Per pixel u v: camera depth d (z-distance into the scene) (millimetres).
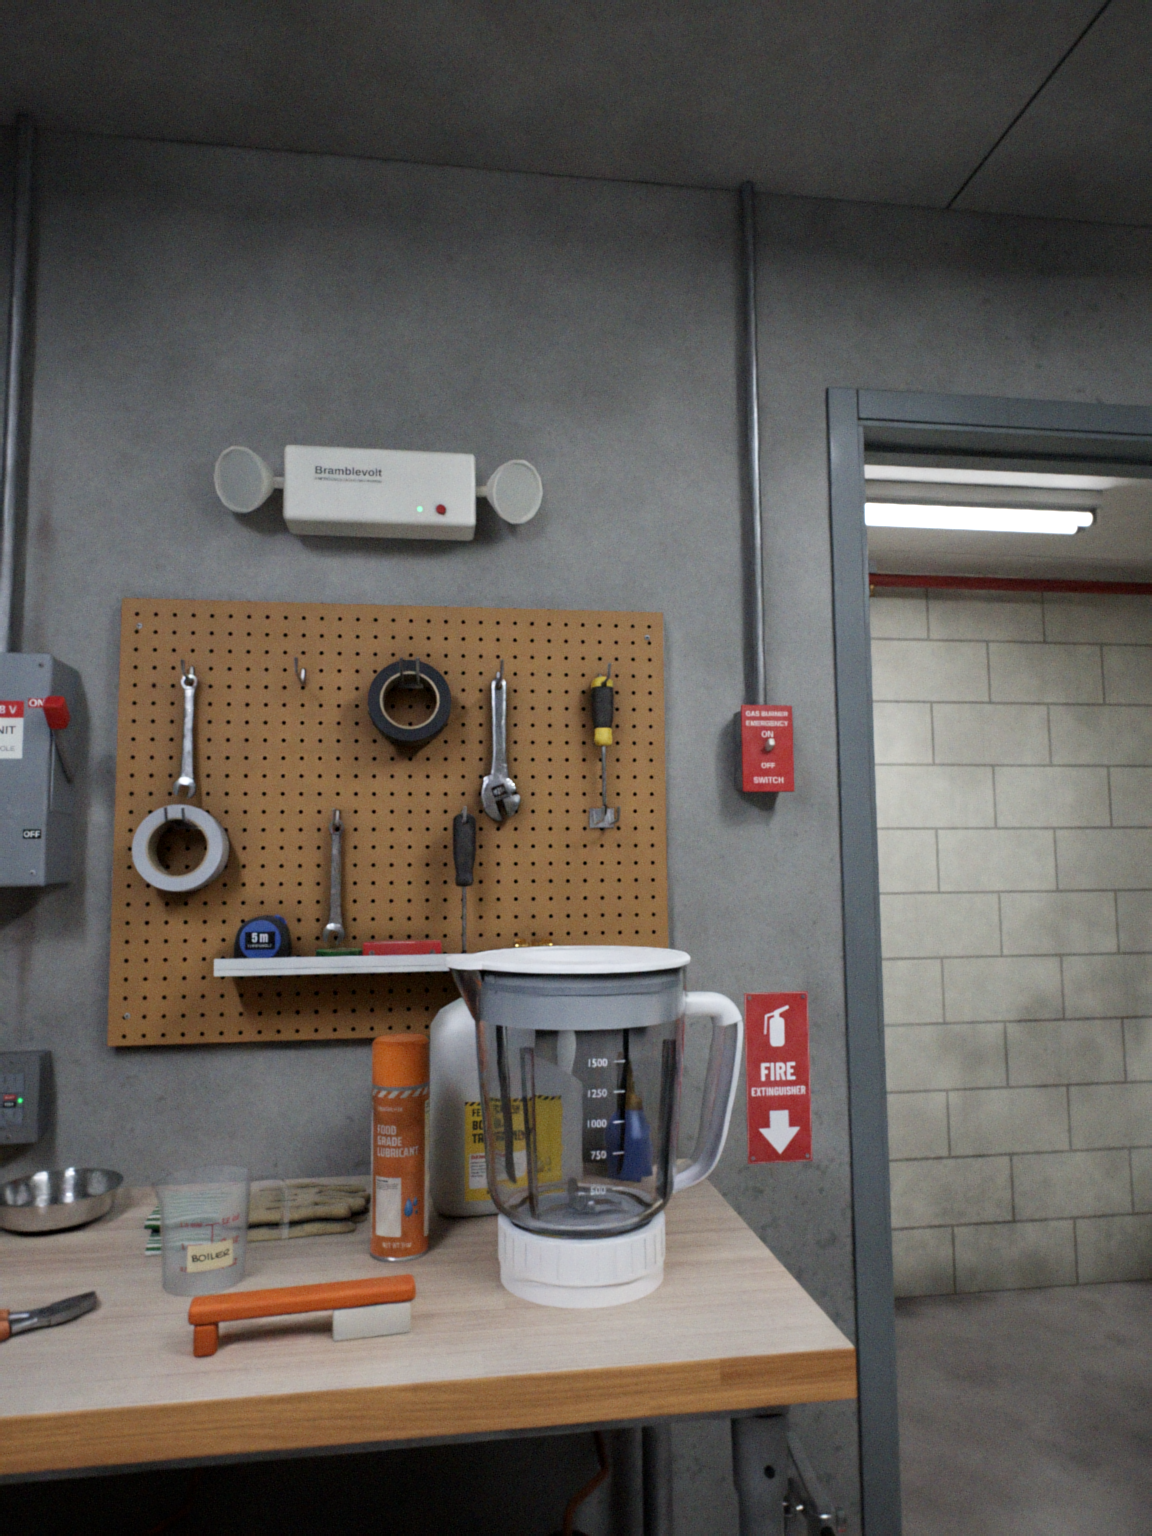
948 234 1713
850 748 1596
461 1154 1256
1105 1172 3238
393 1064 1138
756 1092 1533
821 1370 908
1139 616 3435
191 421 1504
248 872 1437
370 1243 1141
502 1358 899
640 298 1623
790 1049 1547
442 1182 1257
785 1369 903
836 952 1572
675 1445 1470
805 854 1579
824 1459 1499
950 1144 3173
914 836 3249
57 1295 1040
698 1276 1073
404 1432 853
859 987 1563
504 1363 890
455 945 1469
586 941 1497
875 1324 1520
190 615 1458
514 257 1599
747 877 1562
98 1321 980
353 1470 1406
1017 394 1704
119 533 1475
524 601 1551
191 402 1507
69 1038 1404
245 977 1424
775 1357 903
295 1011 1429
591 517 1579
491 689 1494
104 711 1449
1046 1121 3225
